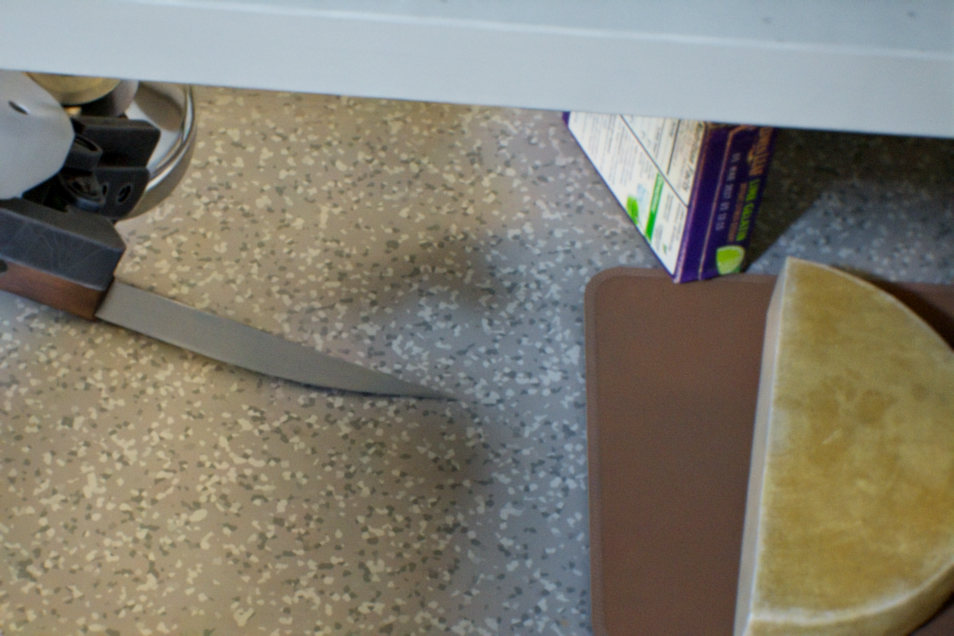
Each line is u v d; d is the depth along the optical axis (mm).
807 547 772
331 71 417
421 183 898
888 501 784
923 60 407
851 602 763
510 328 861
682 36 407
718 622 789
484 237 884
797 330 820
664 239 865
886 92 413
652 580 798
